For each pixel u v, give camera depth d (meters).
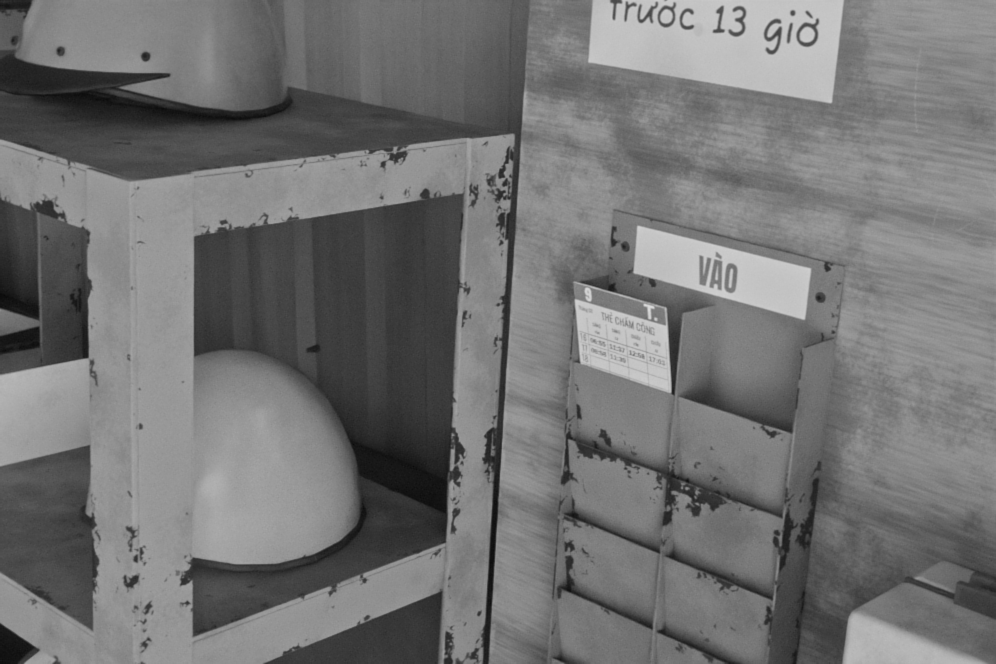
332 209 1.152
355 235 1.805
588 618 1.247
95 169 1.042
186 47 1.208
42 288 1.708
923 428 1.056
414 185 1.207
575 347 1.205
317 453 1.287
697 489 1.147
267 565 1.251
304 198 1.130
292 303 1.917
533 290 1.276
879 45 1.030
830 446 1.108
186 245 1.057
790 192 1.095
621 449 1.205
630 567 1.210
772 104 1.093
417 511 1.392
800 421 1.079
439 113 1.664
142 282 1.038
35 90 1.152
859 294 1.072
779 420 1.130
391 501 1.410
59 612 1.180
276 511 1.251
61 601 1.194
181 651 1.139
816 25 1.057
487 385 1.316
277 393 1.282
